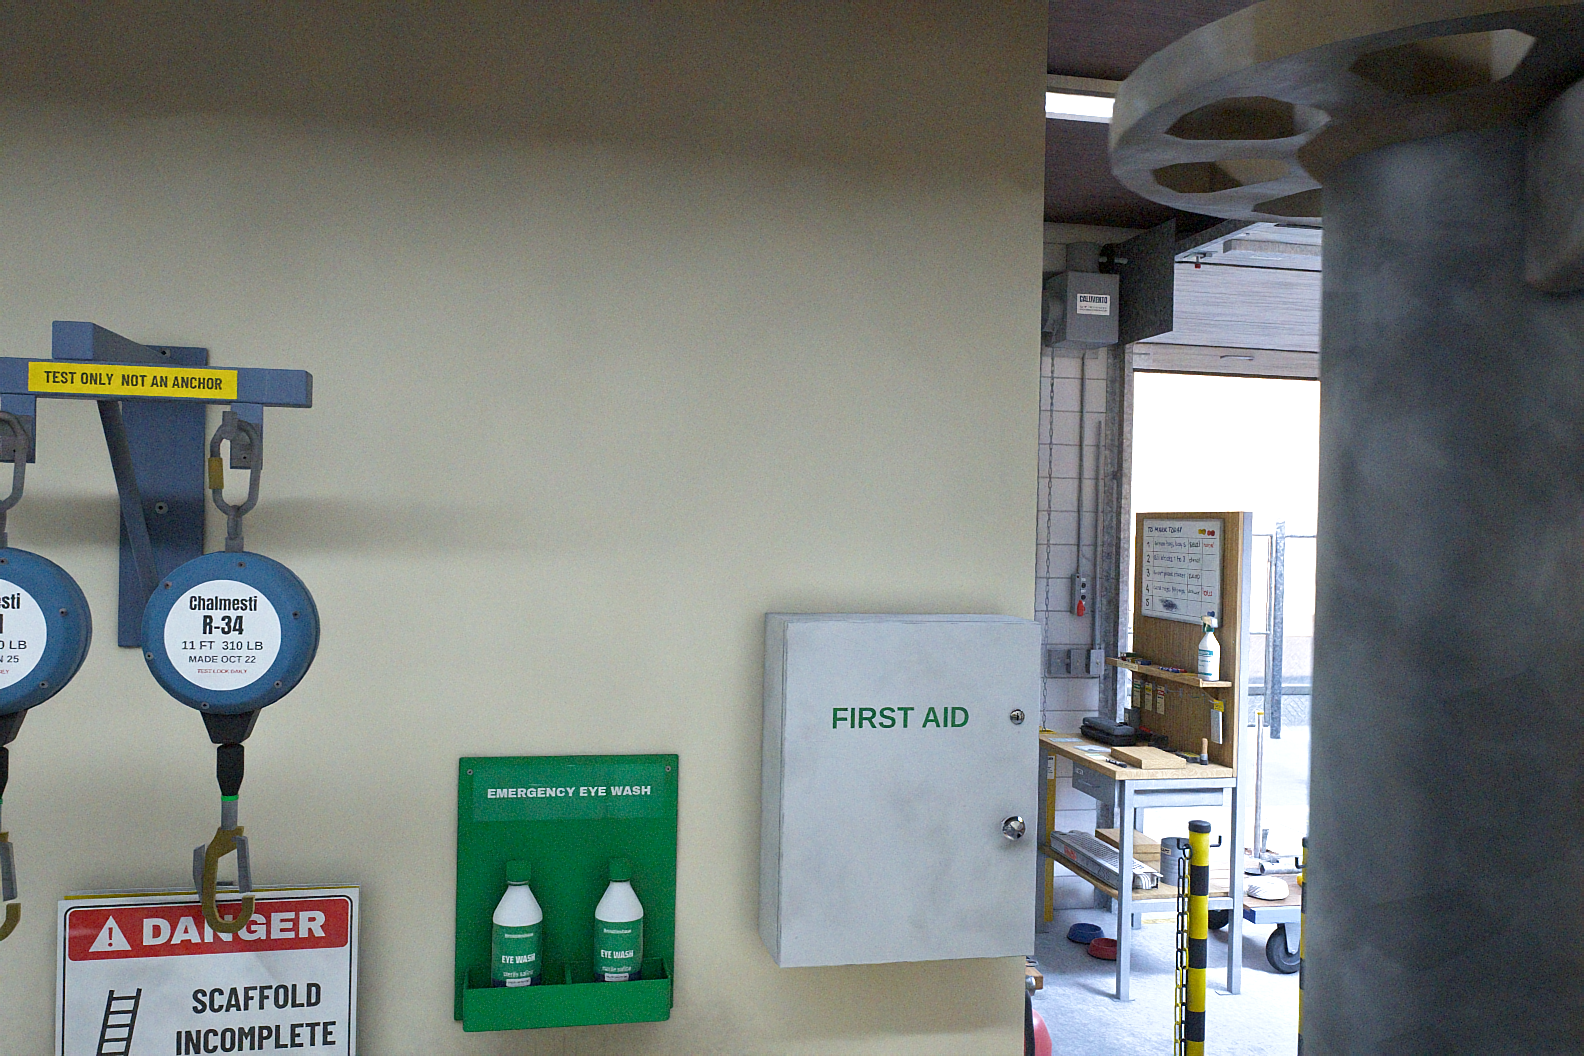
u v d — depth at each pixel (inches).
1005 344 74.25
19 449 49.43
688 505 70.59
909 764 67.13
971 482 73.94
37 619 48.60
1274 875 224.60
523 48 68.47
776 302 71.46
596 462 69.54
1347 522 8.51
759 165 71.16
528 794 68.69
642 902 70.03
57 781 64.26
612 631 69.83
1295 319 241.40
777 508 71.62
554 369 69.01
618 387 69.73
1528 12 6.57
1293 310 240.08
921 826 67.31
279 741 66.39
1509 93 7.71
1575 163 7.15
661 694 70.42
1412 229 8.13
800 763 65.93
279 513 66.25
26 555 49.15
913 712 67.14
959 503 73.80
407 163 67.33
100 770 64.66
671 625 70.48
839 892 66.44
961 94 73.52
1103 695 242.12
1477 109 7.82
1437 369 8.02
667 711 70.50
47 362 51.37
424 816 67.92
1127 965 194.81
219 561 49.96
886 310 72.77
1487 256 7.89
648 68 69.84
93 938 62.56
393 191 67.20
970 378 73.84
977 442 73.98
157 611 49.50
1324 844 8.69
